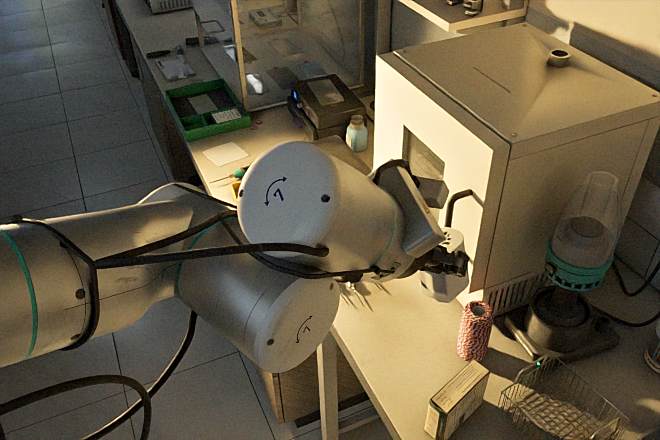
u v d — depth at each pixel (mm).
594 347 1050
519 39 1152
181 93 2019
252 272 513
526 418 978
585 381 964
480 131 904
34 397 393
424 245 587
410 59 1096
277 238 482
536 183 949
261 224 492
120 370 2130
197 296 537
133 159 3170
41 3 5036
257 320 494
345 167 506
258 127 1863
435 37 1683
